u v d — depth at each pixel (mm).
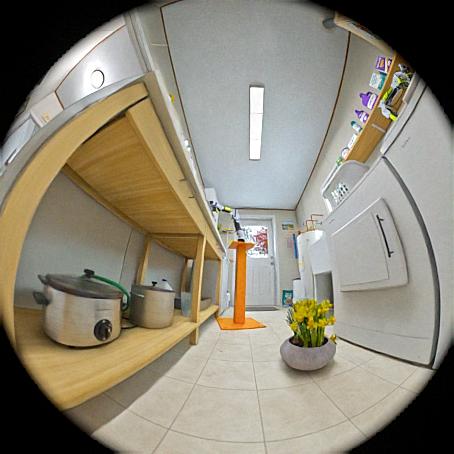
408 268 219
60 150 69
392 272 283
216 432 94
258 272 2732
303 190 2556
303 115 1265
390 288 293
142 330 410
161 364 369
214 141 1798
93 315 197
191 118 1443
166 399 182
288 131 1535
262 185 2573
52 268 243
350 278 548
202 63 752
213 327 1046
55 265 261
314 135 1491
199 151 1957
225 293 1973
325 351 329
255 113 1334
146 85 182
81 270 407
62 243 309
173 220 728
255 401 213
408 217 229
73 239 373
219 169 2293
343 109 872
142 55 339
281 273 2585
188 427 99
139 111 205
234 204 3155
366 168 591
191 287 1679
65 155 81
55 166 70
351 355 325
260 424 118
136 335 348
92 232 494
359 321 425
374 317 337
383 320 279
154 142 304
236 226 1621
